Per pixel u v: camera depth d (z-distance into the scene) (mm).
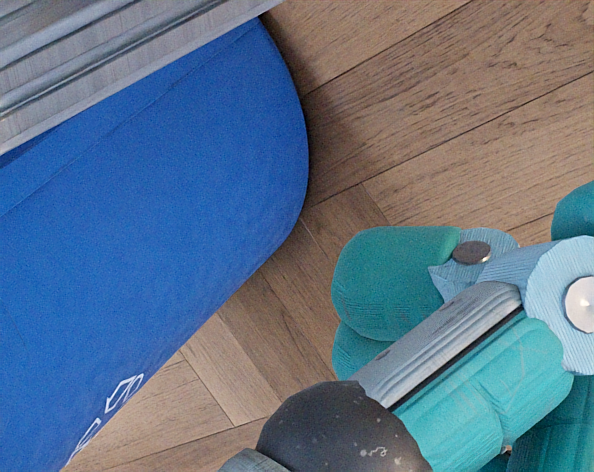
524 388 180
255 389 2428
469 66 1850
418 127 1947
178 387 2542
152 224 1797
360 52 1935
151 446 2682
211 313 2033
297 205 2097
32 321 1646
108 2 699
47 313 1664
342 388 178
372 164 2026
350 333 248
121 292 1761
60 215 1691
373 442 173
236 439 2528
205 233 1885
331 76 1984
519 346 180
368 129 1997
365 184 2053
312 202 2129
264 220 2012
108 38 702
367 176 2043
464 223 1990
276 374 2377
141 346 1833
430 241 231
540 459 188
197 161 1861
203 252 1891
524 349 180
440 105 1908
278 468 172
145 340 1836
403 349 182
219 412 2515
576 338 183
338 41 1946
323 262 2181
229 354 2417
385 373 179
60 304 1679
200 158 1866
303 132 2039
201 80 1889
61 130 1711
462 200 1971
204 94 1887
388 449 173
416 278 229
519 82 1821
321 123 2039
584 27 1730
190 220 1854
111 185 1752
